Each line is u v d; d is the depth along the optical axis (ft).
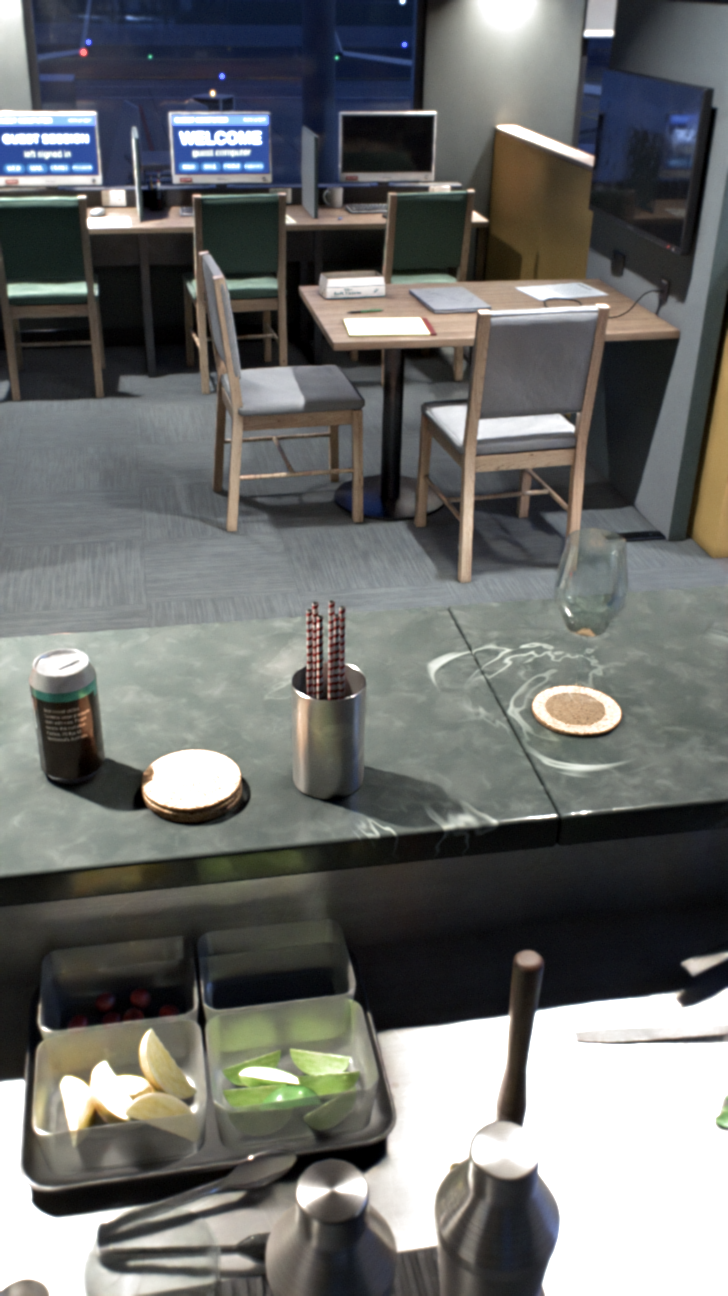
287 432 17.440
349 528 14.478
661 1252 3.190
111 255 20.155
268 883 3.952
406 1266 3.116
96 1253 3.161
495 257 21.158
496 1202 2.590
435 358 20.901
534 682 4.612
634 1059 3.756
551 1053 3.772
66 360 20.434
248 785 4.001
